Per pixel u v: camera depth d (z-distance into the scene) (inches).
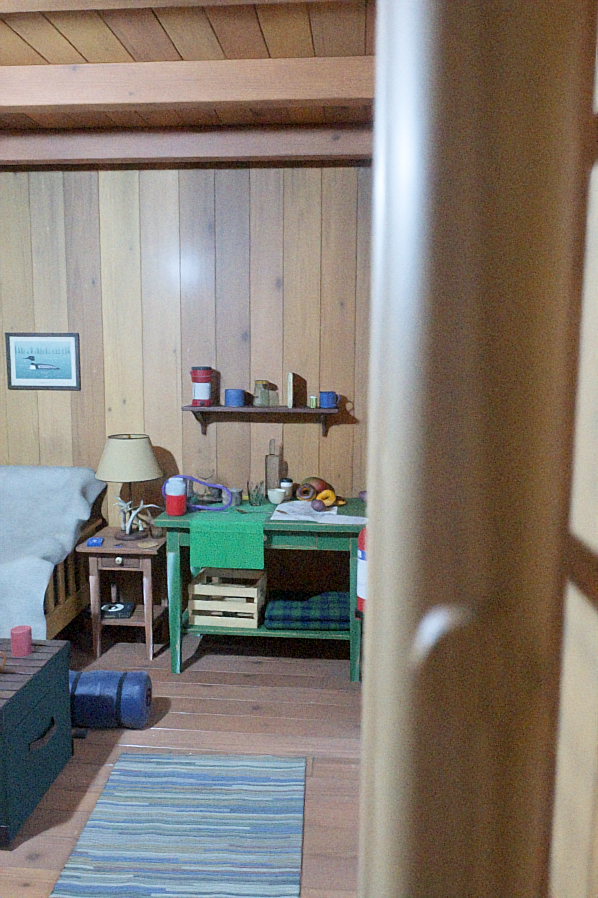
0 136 133.95
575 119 8.54
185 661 140.76
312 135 129.09
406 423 8.78
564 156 8.19
